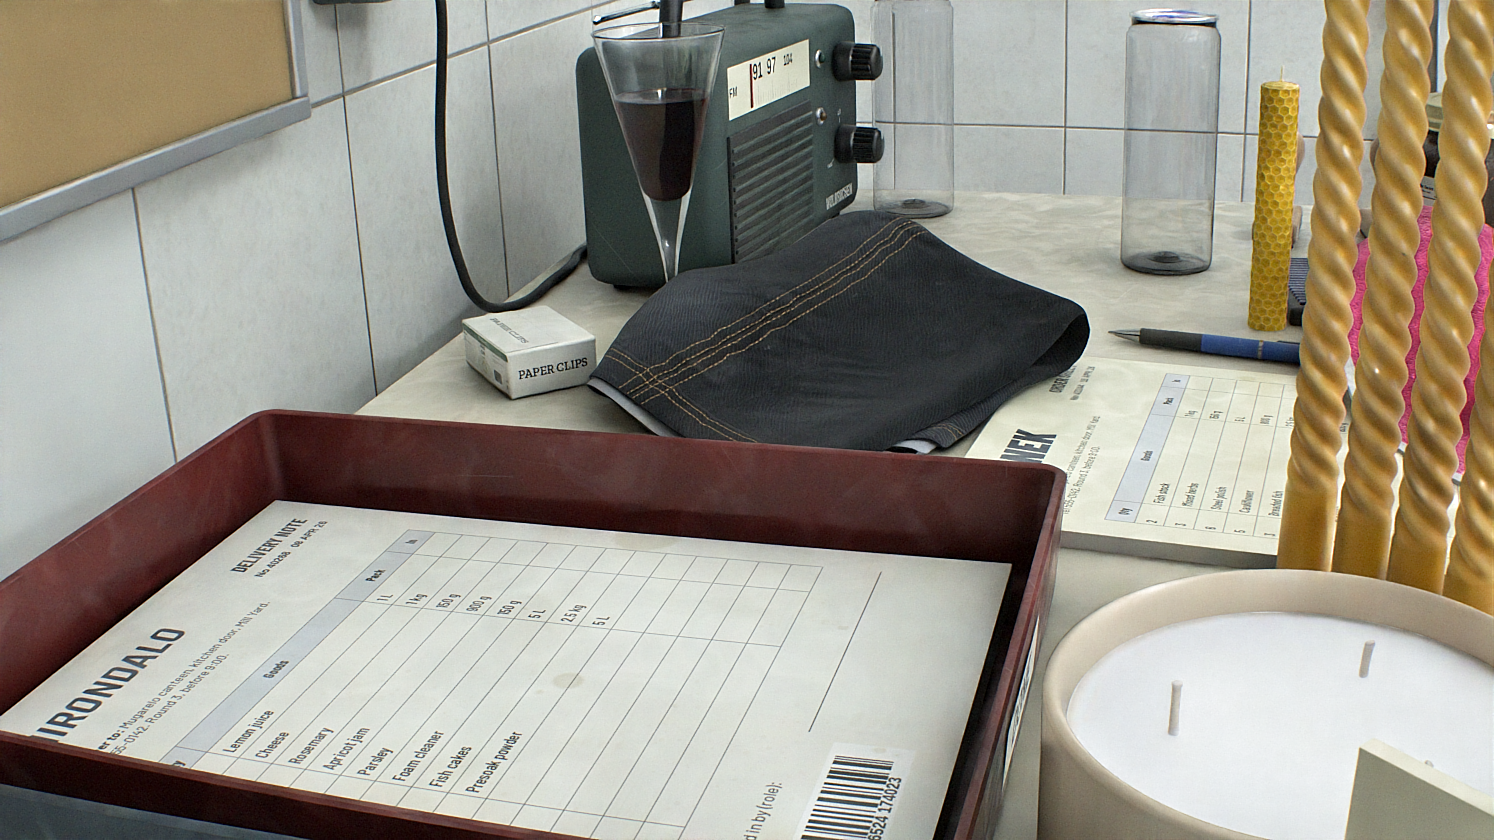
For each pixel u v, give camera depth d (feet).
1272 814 1.071
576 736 1.516
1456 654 1.263
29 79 1.872
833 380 2.463
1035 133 5.773
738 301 2.589
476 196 3.373
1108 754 1.156
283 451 2.111
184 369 2.355
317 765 1.472
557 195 3.830
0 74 1.817
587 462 1.991
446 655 1.672
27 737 1.320
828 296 2.600
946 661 1.631
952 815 1.452
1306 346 1.752
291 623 1.746
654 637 1.700
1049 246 3.393
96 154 2.023
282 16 2.456
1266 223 2.742
